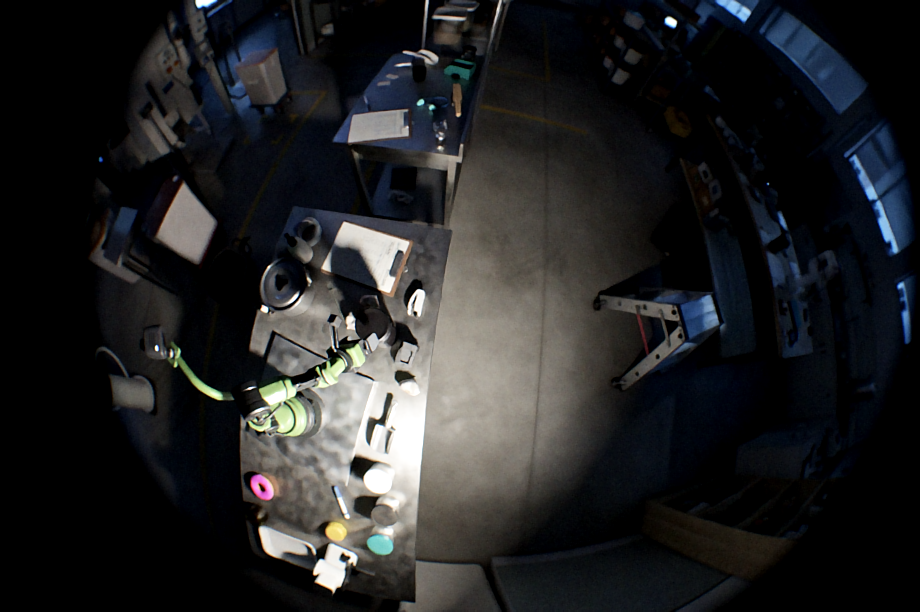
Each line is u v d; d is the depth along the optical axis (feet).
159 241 3.112
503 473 4.945
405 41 10.009
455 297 6.242
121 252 2.166
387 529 2.037
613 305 6.219
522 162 8.138
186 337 4.117
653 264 7.757
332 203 6.449
